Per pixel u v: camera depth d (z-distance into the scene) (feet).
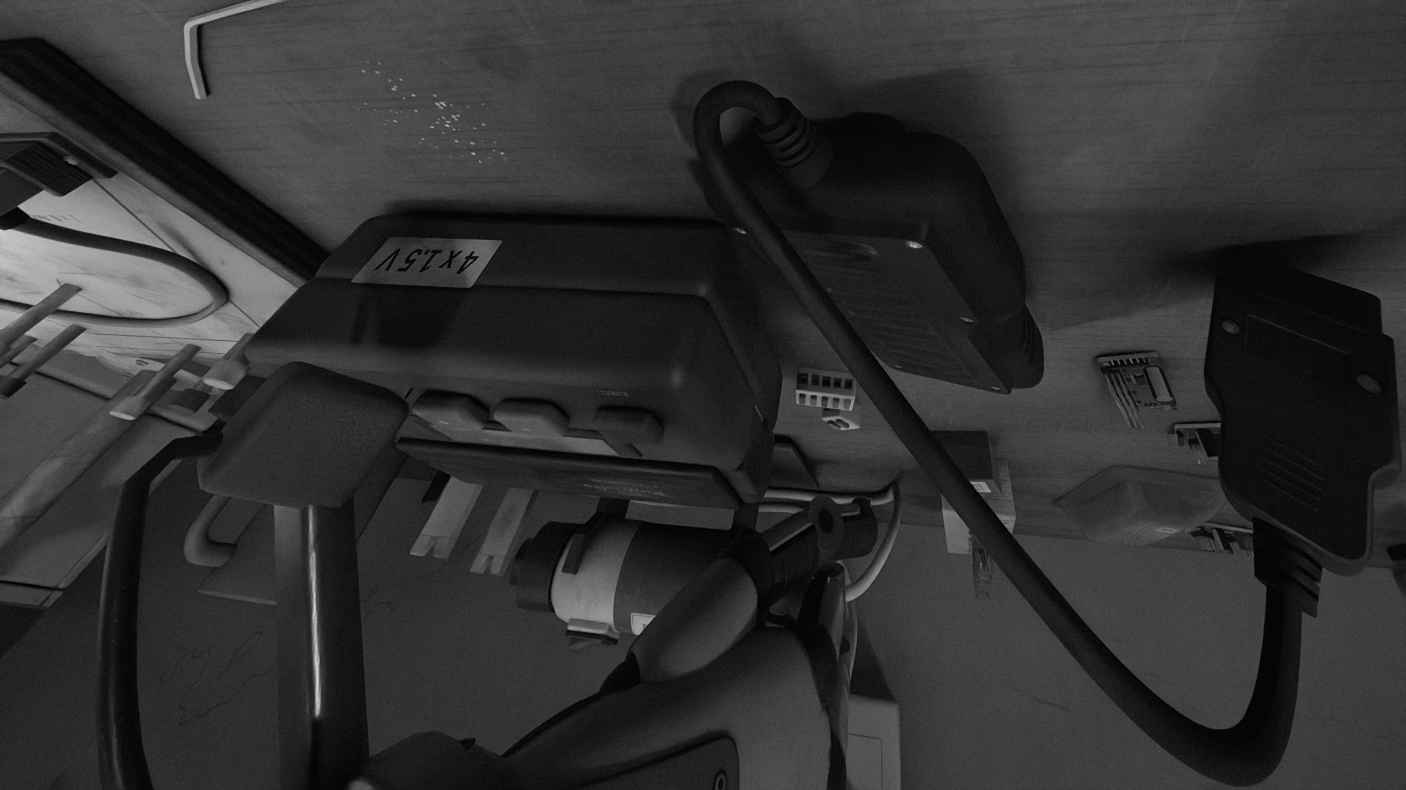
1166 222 0.500
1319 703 1.123
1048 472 1.023
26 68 0.474
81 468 0.981
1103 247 0.535
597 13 0.404
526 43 0.431
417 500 1.671
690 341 0.448
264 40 0.458
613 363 0.436
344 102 0.502
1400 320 0.569
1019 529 1.346
